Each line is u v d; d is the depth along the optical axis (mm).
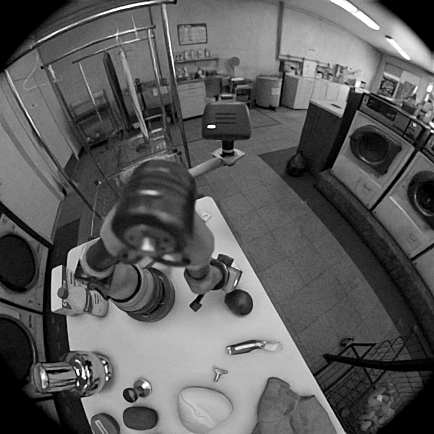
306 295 1219
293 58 3347
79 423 448
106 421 197
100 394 267
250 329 424
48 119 1744
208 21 2138
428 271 820
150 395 295
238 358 373
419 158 755
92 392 210
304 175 2123
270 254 1469
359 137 1143
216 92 3591
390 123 880
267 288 1285
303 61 3477
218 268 367
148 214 95
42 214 1548
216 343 402
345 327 1004
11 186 1031
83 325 404
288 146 2593
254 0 1883
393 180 1111
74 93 2139
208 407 251
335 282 1254
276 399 265
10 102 826
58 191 1935
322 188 1854
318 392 280
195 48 2563
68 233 1662
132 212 93
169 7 1660
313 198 1864
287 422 216
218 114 252
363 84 4695
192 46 2506
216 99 3458
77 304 327
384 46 2529
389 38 1669
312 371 840
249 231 1625
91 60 1853
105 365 322
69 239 1607
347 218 1621
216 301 480
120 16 1450
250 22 2341
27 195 1302
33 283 994
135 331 415
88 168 2543
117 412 240
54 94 1867
